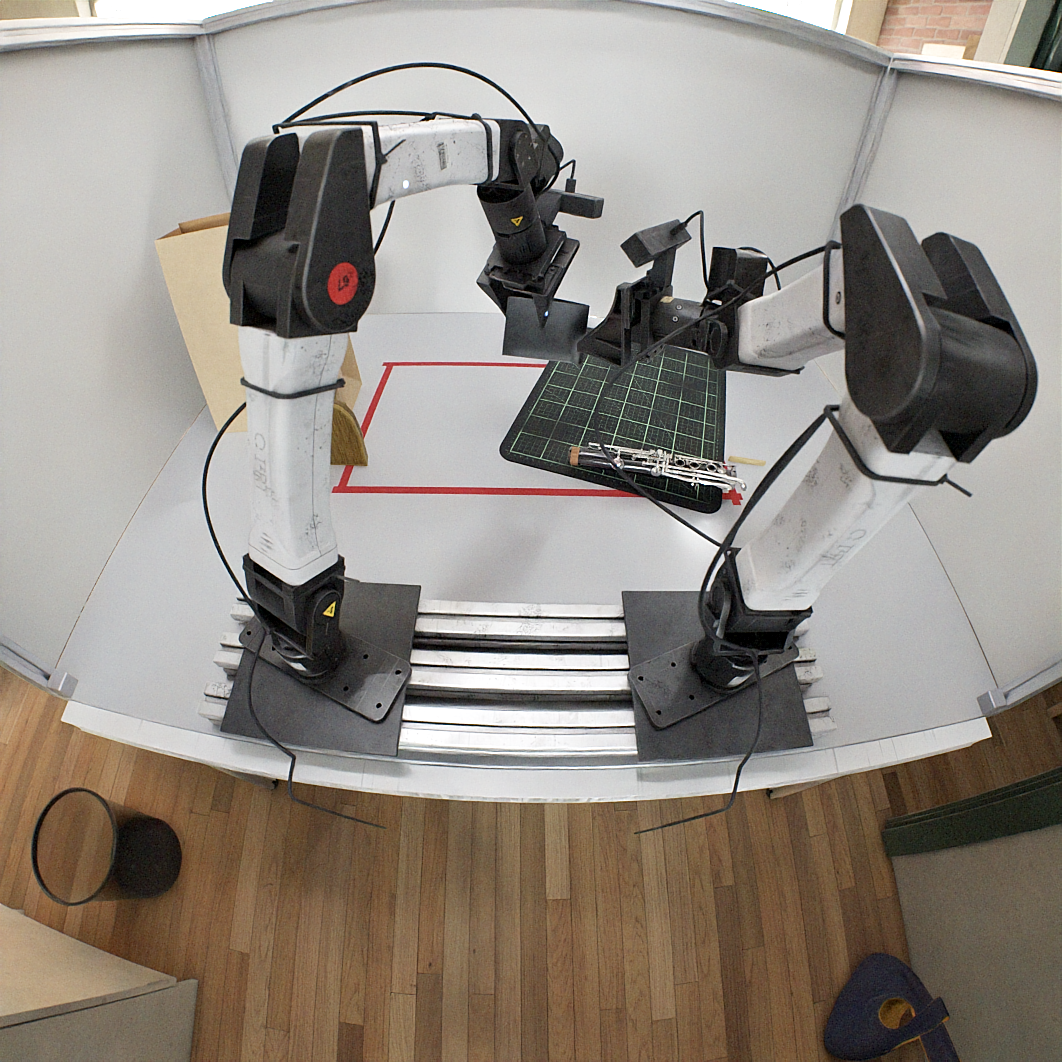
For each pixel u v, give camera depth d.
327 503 0.366
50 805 0.672
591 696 0.492
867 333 0.200
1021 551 0.472
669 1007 0.724
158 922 0.751
